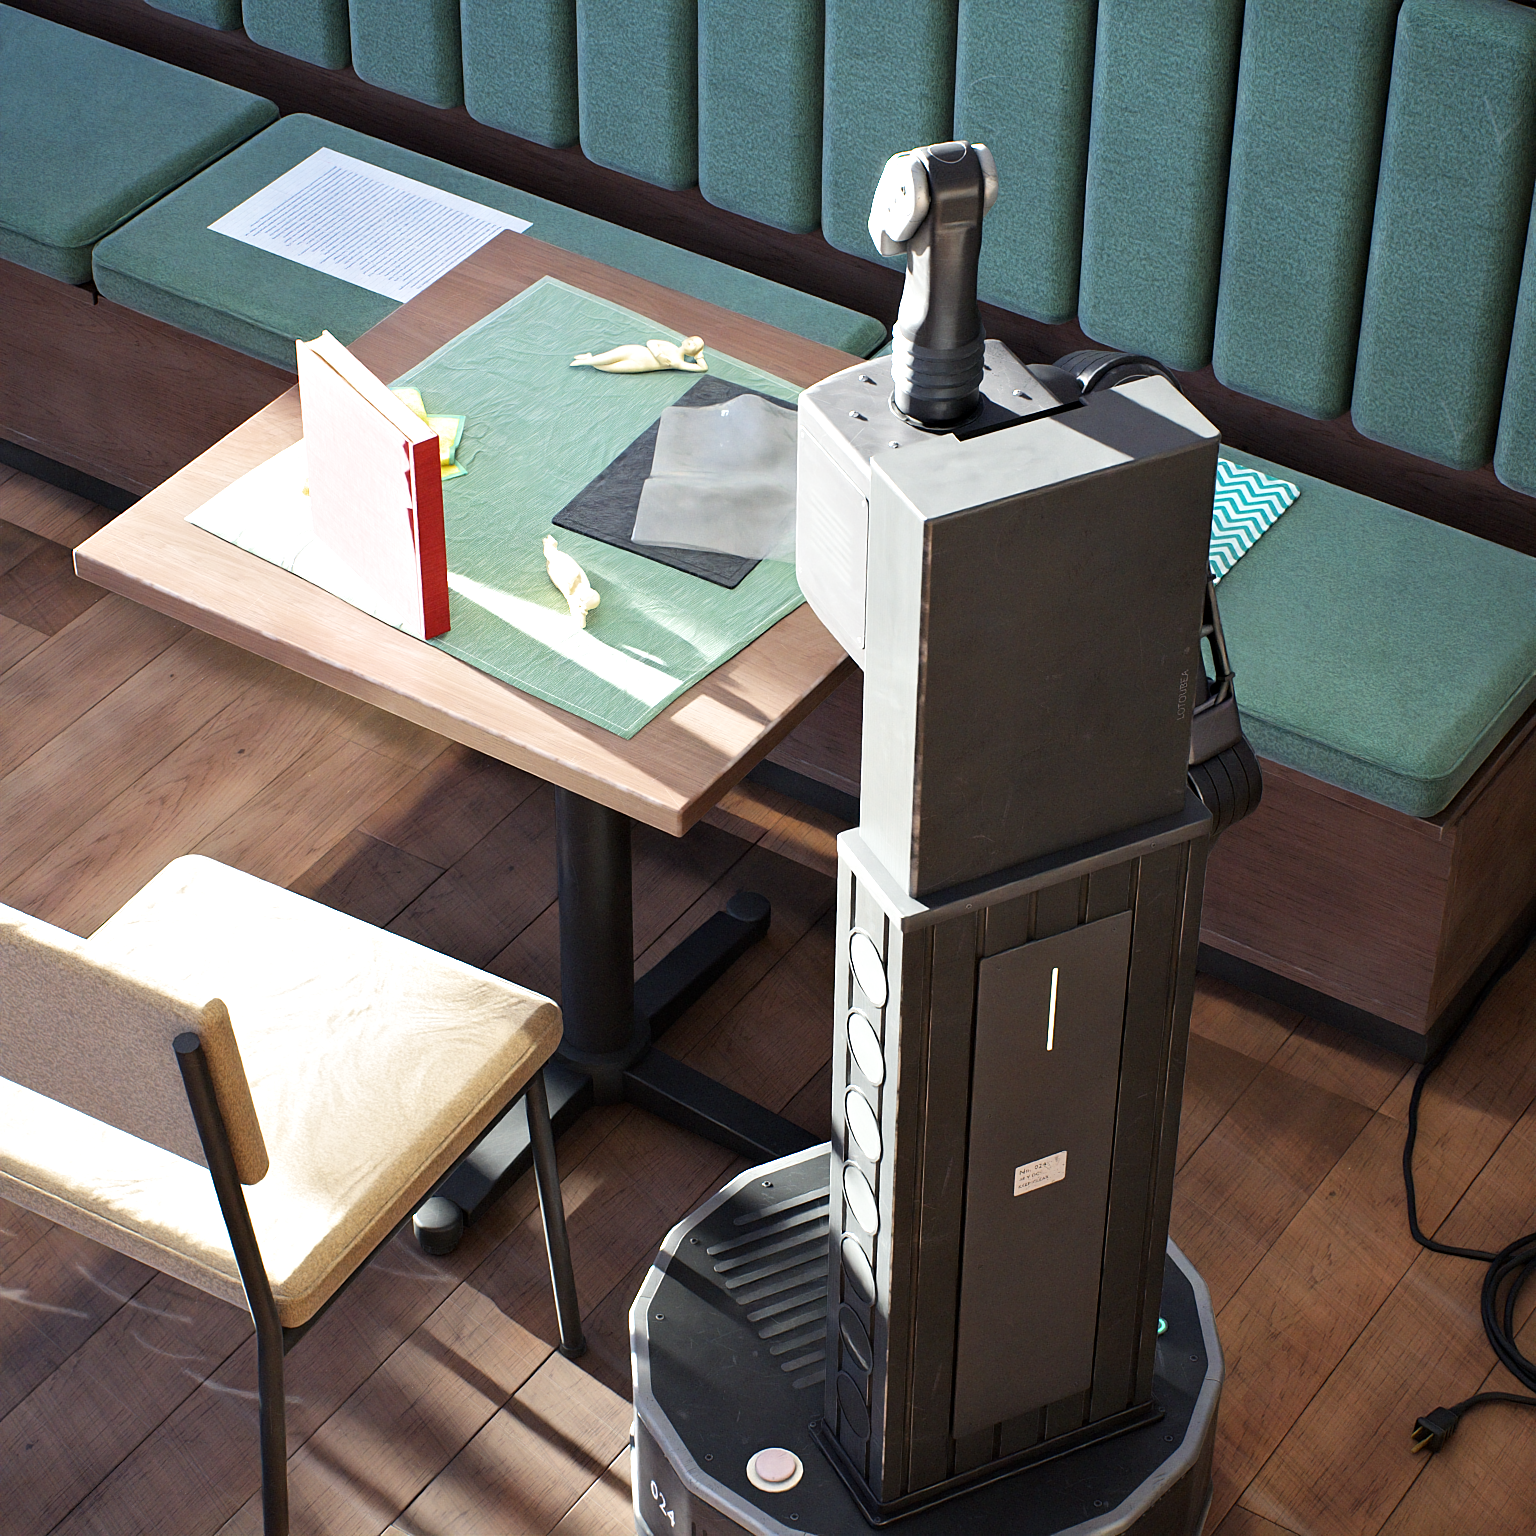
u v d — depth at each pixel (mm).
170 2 4809
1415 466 4243
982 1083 3104
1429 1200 4024
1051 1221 3249
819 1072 4157
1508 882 4152
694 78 4439
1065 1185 3230
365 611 3520
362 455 3449
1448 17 3841
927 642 2815
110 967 3061
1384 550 4092
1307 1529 3700
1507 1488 3739
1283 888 4088
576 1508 3709
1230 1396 3822
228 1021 3045
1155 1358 3531
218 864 3713
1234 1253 3966
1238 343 4193
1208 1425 3484
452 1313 3893
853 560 2960
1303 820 4021
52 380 4753
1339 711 3891
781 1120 4040
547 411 3757
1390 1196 4028
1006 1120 3145
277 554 3582
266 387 4543
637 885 4377
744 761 3386
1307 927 4100
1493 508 4216
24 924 3095
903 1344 3260
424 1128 3440
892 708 2894
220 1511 3701
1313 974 4133
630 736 3391
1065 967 3068
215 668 4660
